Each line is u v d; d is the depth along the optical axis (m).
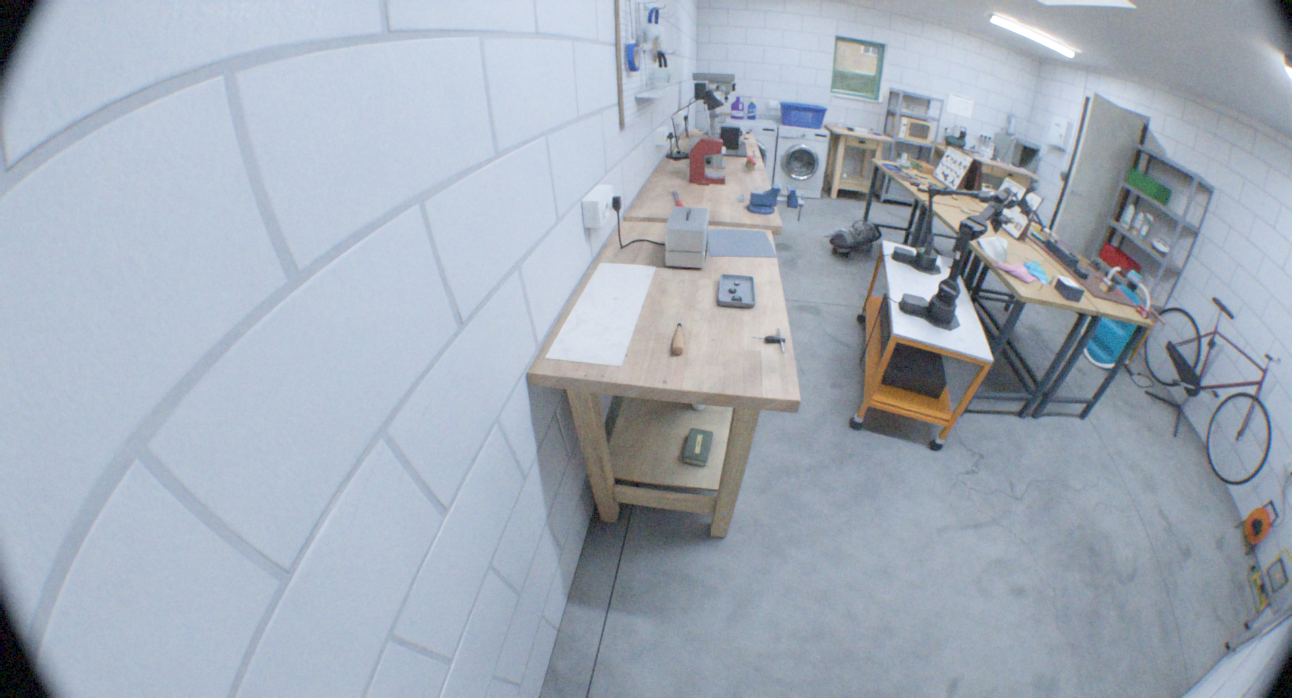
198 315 0.194
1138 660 0.517
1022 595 1.010
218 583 0.181
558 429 1.097
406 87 0.397
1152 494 1.106
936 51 3.490
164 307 0.160
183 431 0.176
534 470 0.944
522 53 0.650
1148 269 1.966
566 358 0.896
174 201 0.154
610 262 1.265
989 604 1.029
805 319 2.541
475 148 0.579
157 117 0.115
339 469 0.364
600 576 1.304
